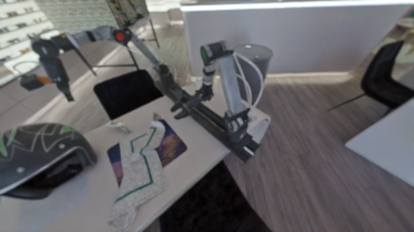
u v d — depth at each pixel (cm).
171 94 87.5
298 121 167.9
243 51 146.3
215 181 79.7
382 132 114.0
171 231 63.6
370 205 106.2
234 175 124.7
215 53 44.6
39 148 39.9
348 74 240.8
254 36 183.1
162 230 63.5
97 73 267.4
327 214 103.0
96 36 53.4
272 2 155.4
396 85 140.4
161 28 489.9
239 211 67.1
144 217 45.6
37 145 39.9
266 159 134.7
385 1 158.1
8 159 35.9
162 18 462.1
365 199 109.1
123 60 306.8
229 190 75.5
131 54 228.6
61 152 43.4
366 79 133.6
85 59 236.8
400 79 166.4
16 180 36.4
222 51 45.6
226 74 43.6
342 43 192.5
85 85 238.0
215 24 171.4
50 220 45.7
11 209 48.2
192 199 74.0
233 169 128.6
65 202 49.2
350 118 169.1
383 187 114.7
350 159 132.4
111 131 71.7
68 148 45.6
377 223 98.6
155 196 49.9
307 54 203.7
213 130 65.5
